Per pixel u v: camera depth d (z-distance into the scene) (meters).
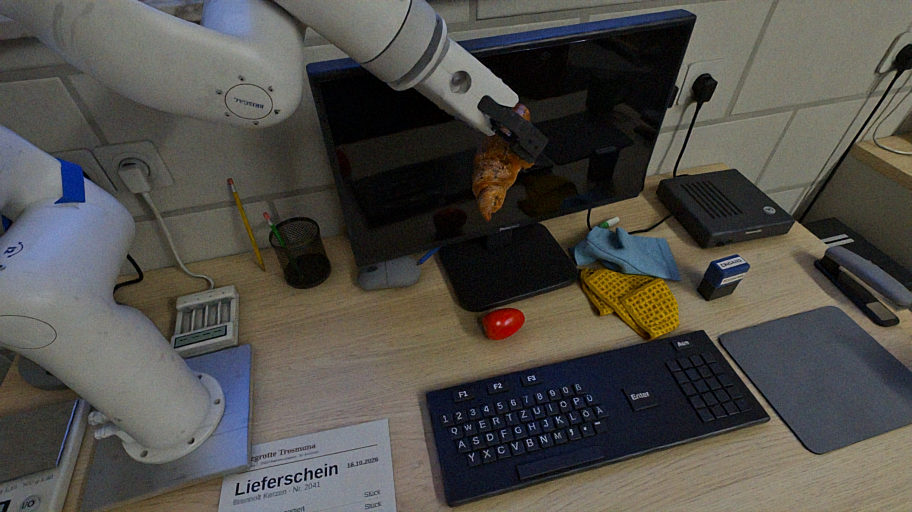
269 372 0.674
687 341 0.677
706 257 0.831
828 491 0.545
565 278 0.780
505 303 0.753
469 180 0.661
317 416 0.623
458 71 0.398
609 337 0.709
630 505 0.538
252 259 0.845
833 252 0.775
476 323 0.732
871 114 1.051
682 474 0.562
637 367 0.652
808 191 1.240
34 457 0.558
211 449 0.577
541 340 0.707
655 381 0.636
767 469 0.565
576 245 0.805
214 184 0.756
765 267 0.811
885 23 0.912
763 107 0.978
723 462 0.571
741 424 0.590
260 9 0.326
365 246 0.677
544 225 0.902
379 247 0.688
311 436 0.601
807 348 0.684
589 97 0.635
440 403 0.617
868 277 0.720
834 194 1.215
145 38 0.274
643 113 0.689
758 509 0.533
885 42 0.946
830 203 1.230
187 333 0.690
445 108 0.426
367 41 0.351
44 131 0.634
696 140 0.991
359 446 0.591
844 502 0.537
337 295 0.779
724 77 0.894
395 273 0.768
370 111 0.539
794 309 0.742
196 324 0.724
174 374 0.533
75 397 0.649
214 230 0.817
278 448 0.591
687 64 0.850
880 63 0.981
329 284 0.798
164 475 0.555
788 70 0.926
